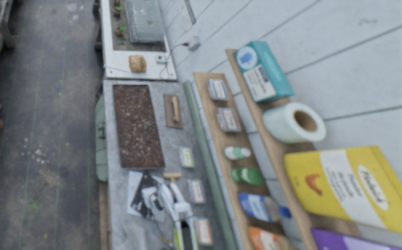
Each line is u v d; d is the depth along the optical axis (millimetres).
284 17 932
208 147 1355
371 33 661
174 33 1894
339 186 597
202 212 1239
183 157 1353
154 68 1811
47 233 1831
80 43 2874
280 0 953
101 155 1780
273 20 981
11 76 2591
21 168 2082
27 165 2097
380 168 544
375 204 536
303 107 772
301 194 688
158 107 1561
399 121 597
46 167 2093
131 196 1261
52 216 1893
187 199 1271
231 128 1062
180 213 1212
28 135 2243
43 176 2052
